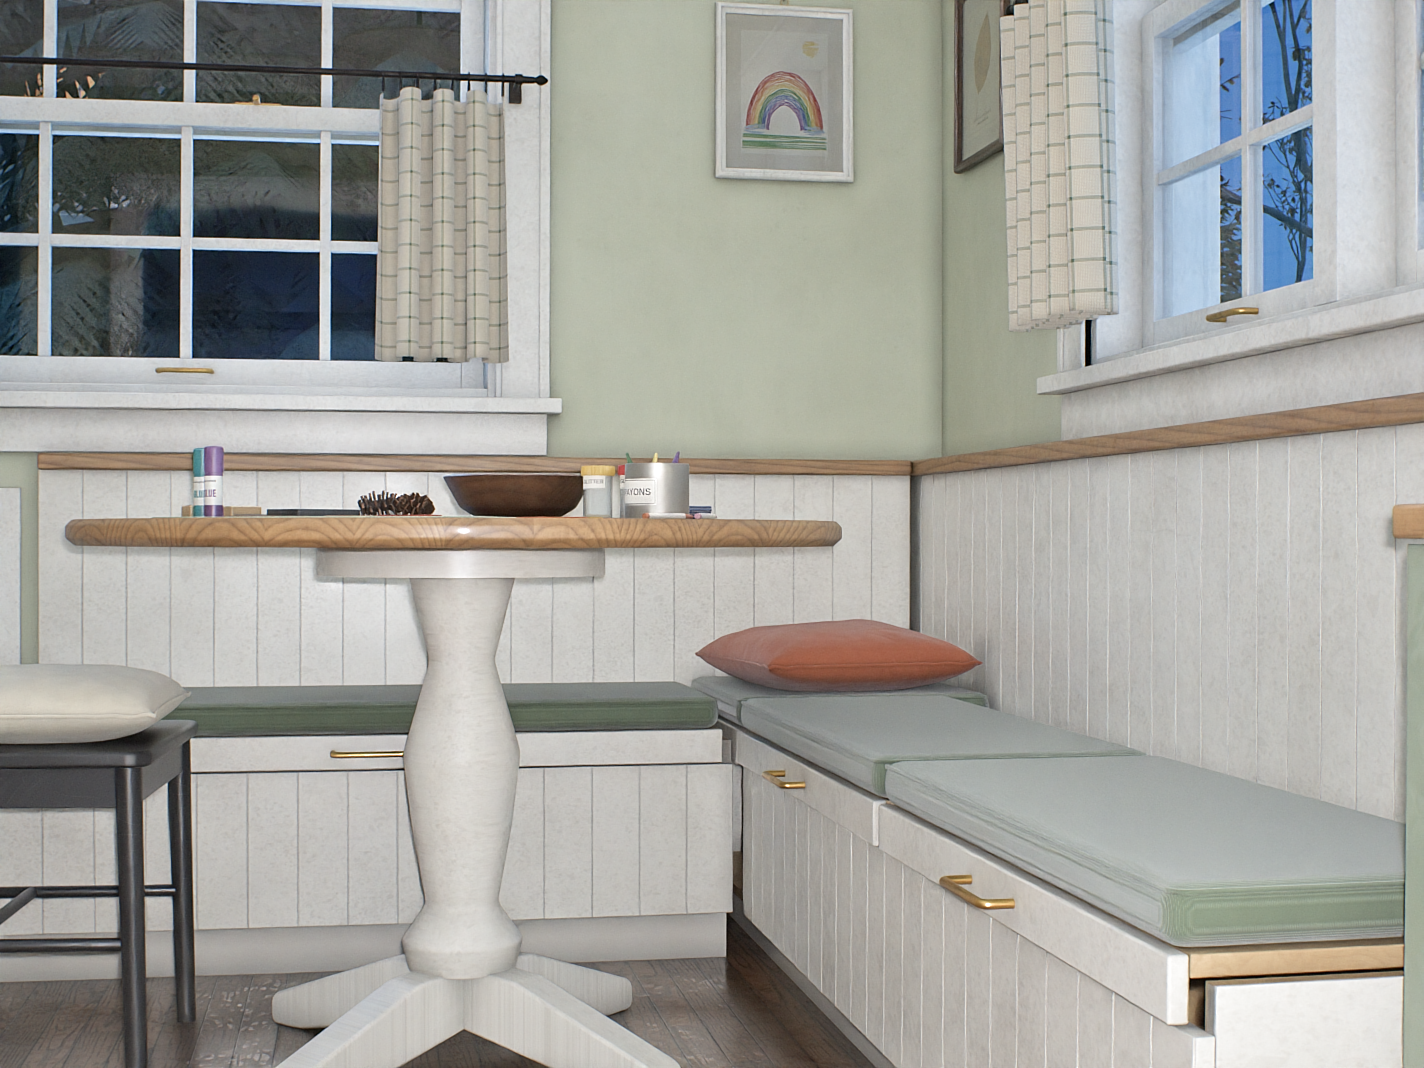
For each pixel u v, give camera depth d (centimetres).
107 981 304.5
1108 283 273.8
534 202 363.0
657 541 216.8
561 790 313.8
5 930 297.7
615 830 315.5
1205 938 147.5
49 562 342.0
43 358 355.6
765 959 322.9
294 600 350.0
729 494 364.9
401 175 345.4
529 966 268.6
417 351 346.1
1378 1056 147.1
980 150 350.9
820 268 375.0
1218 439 237.2
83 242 357.4
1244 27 265.7
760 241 372.8
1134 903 153.2
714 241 371.1
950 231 374.0
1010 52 295.6
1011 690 318.4
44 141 356.0
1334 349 221.8
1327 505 213.2
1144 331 299.3
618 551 361.0
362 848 307.9
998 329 345.5
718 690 337.5
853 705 302.0
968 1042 198.6
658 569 362.4
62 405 344.1
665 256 369.4
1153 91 295.7
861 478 369.7
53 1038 269.5
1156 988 148.3
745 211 372.3
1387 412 197.4
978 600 335.7
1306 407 228.5
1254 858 158.4
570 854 314.1
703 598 364.0
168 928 302.3
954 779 210.3
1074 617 290.1
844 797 245.8
